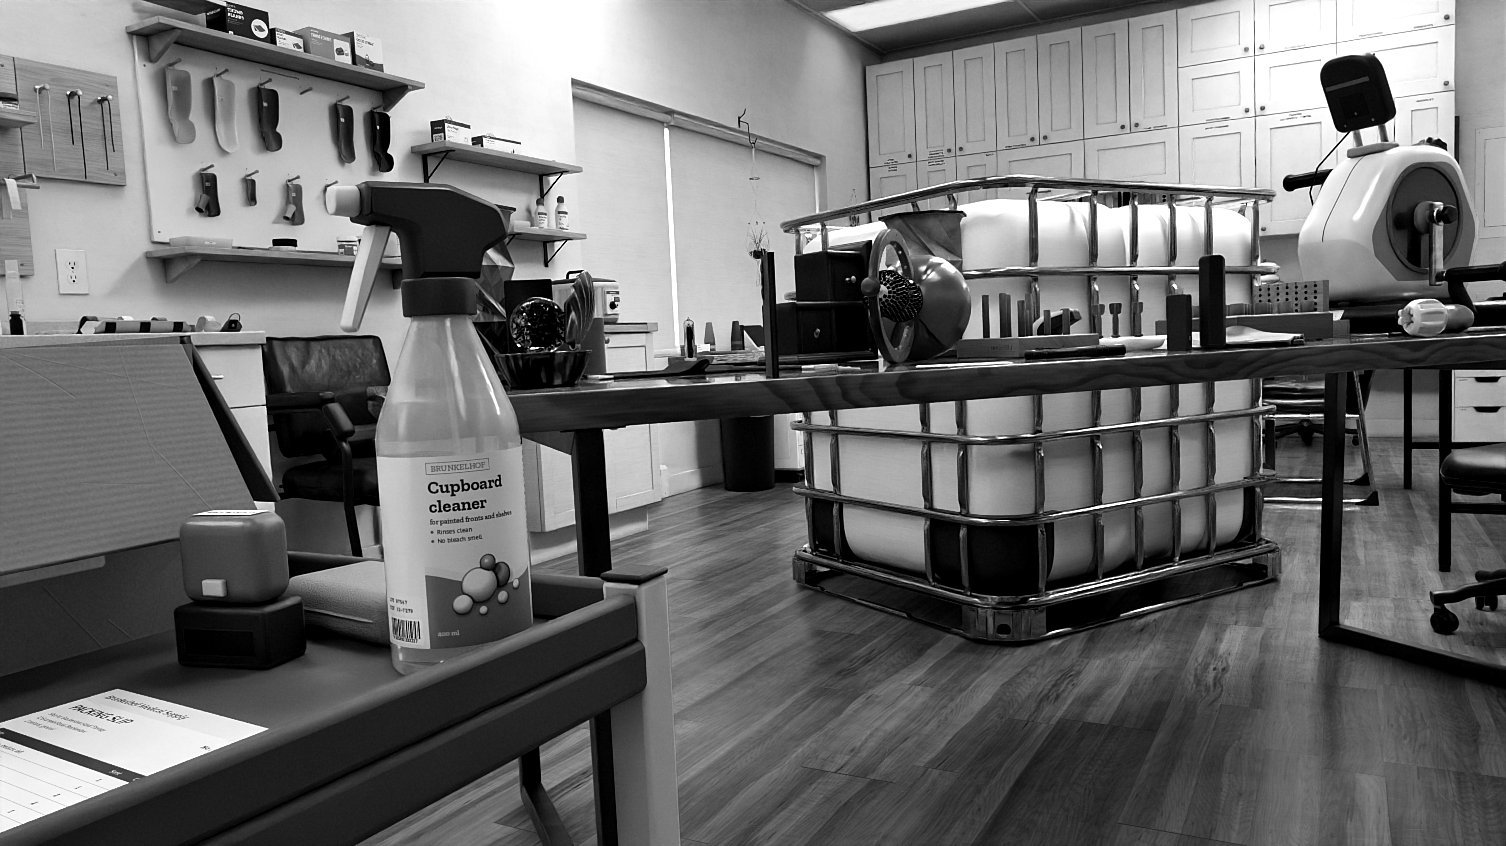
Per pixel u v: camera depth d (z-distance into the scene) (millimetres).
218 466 575
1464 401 6168
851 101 7834
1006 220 2666
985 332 1891
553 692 468
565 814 1836
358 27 3904
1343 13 6449
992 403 2689
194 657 513
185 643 514
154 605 584
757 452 5698
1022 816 1748
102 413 539
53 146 2936
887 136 7962
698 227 6125
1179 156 6974
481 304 1664
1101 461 2804
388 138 3957
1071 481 2782
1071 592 2752
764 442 5714
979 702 2295
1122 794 1812
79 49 3041
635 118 5581
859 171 7961
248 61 3492
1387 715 2112
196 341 2721
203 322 2896
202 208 3304
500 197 4561
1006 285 2659
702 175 6165
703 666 2645
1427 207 2290
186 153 3304
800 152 7259
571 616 485
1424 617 2776
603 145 5338
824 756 2038
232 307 3458
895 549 3048
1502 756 1893
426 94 4194
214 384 617
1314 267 2347
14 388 510
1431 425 6738
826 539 3352
